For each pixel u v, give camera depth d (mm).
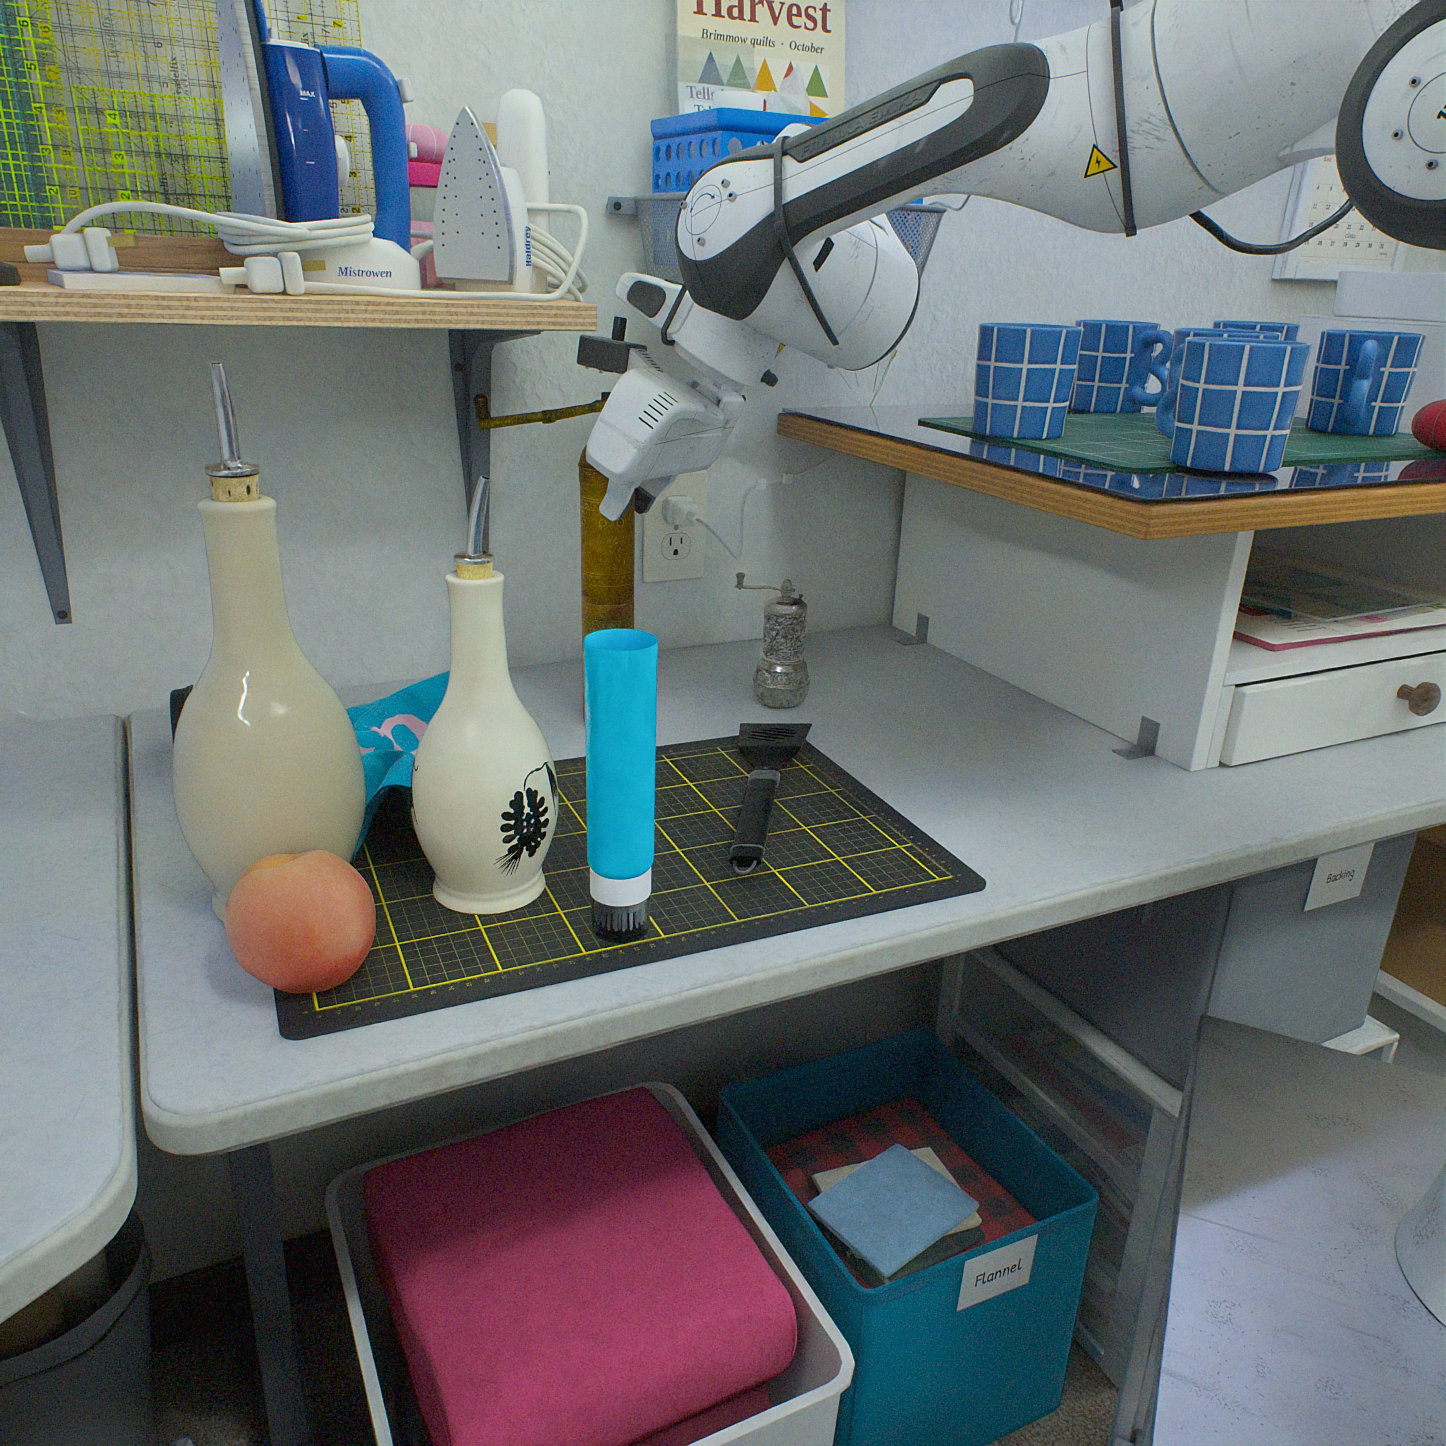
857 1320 1030
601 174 1046
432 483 1074
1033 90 611
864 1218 1128
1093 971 1237
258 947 597
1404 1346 647
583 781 907
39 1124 541
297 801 661
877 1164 1196
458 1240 973
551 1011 634
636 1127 1106
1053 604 1097
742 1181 1223
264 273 766
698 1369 905
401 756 789
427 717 925
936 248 1223
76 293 717
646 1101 1143
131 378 939
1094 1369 1276
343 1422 1187
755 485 1218
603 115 1029
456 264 850
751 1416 978
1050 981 1297
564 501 1137
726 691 1120
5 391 902
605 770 650
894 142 652
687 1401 911
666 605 1228
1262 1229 721
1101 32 614
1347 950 1193
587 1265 951
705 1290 935
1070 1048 1392
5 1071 575
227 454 625
